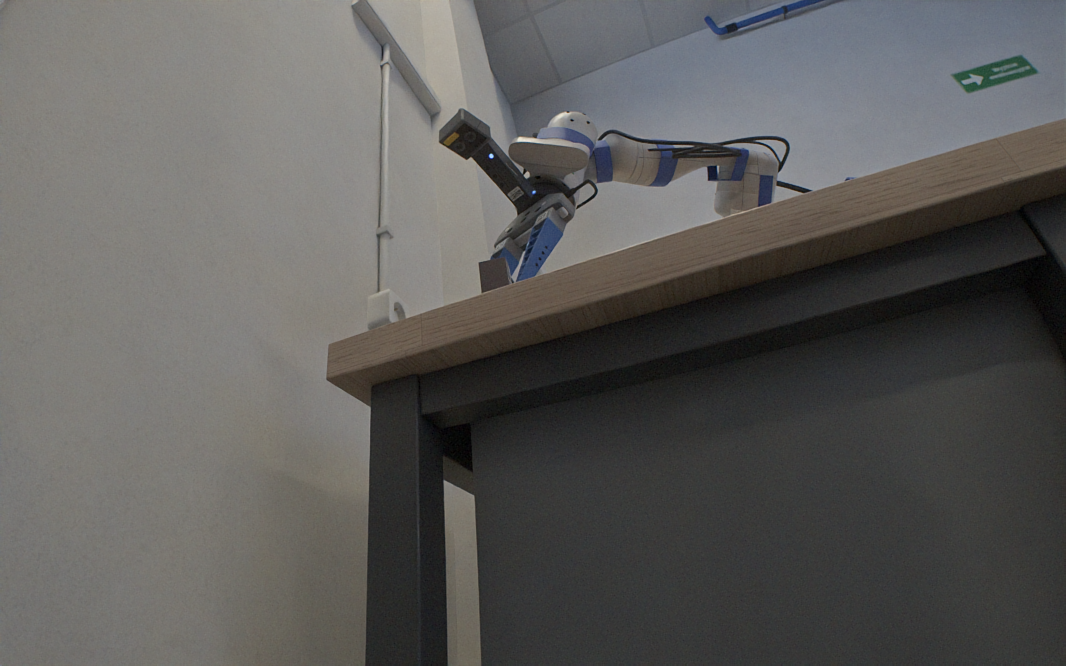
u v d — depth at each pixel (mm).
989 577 223
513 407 446
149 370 492
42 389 394
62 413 405
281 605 559
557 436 437
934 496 260
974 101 1562
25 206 410
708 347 349
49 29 456
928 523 257
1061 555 200
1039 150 216
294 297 724
